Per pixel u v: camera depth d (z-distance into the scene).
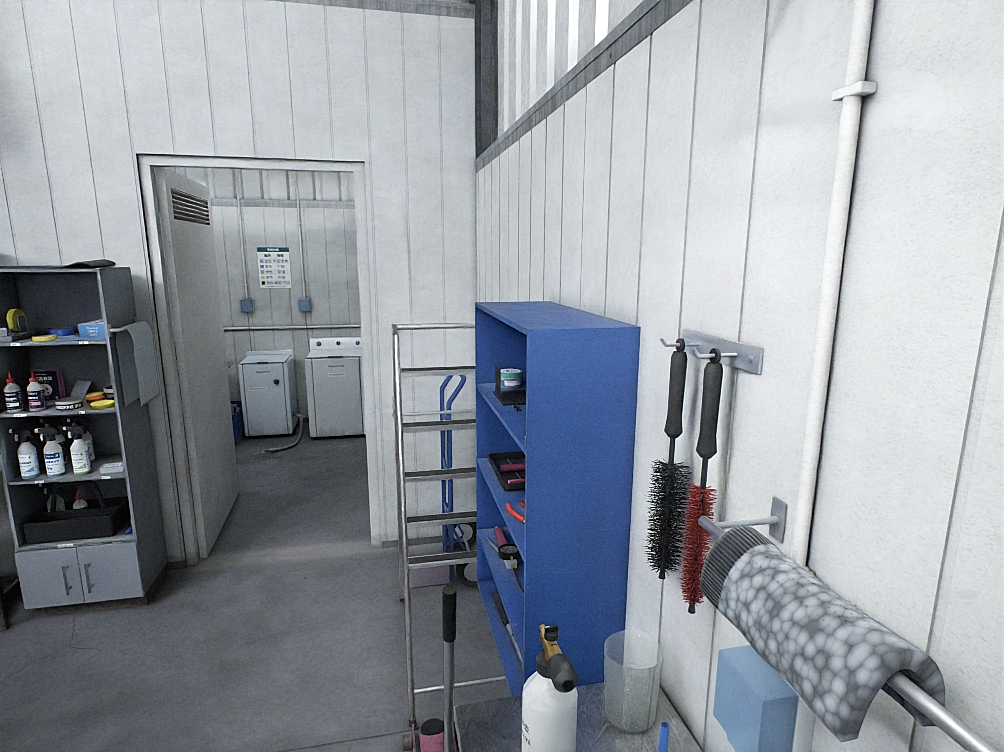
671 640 1.187
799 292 0.784
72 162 2.834
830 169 0.722
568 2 1.875
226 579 3.234
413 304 3.320
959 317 0.569
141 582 2.917
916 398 0.619
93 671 2.522
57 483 2.890
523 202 2.228
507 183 2.484
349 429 5.670
